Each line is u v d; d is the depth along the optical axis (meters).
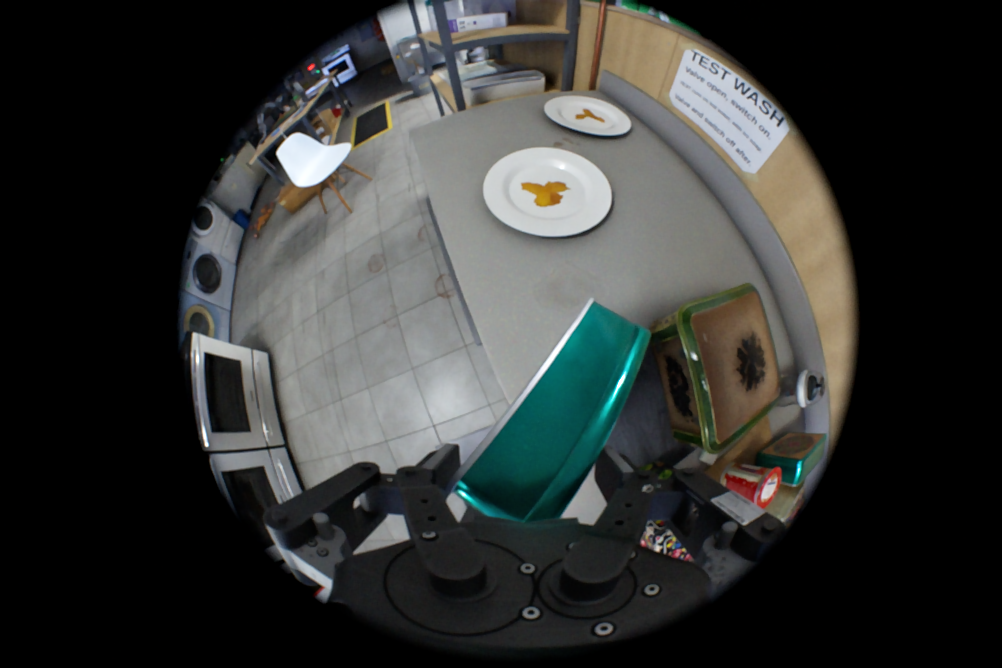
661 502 0.063
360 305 1.354
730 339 0.229
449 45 0.356
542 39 0.402
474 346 1.268
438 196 0.412
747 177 0.297
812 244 0.198
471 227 0.389
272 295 1.434
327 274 1.430
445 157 0.442
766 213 0.294
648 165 0.424
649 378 0.319
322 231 1.544
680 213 0.389
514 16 0.432
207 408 0.472
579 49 0.450
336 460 1.113
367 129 1.932
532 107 0.490
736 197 0.345
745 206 0.332
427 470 0.084
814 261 0.206
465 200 0.405
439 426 1.171
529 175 0.410
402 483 0.067
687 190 0.406
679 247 0.370
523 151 0.412
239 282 1.537
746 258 0.363
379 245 1.455
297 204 1.626
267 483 0.717
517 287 0.360
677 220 0.385
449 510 0.050
